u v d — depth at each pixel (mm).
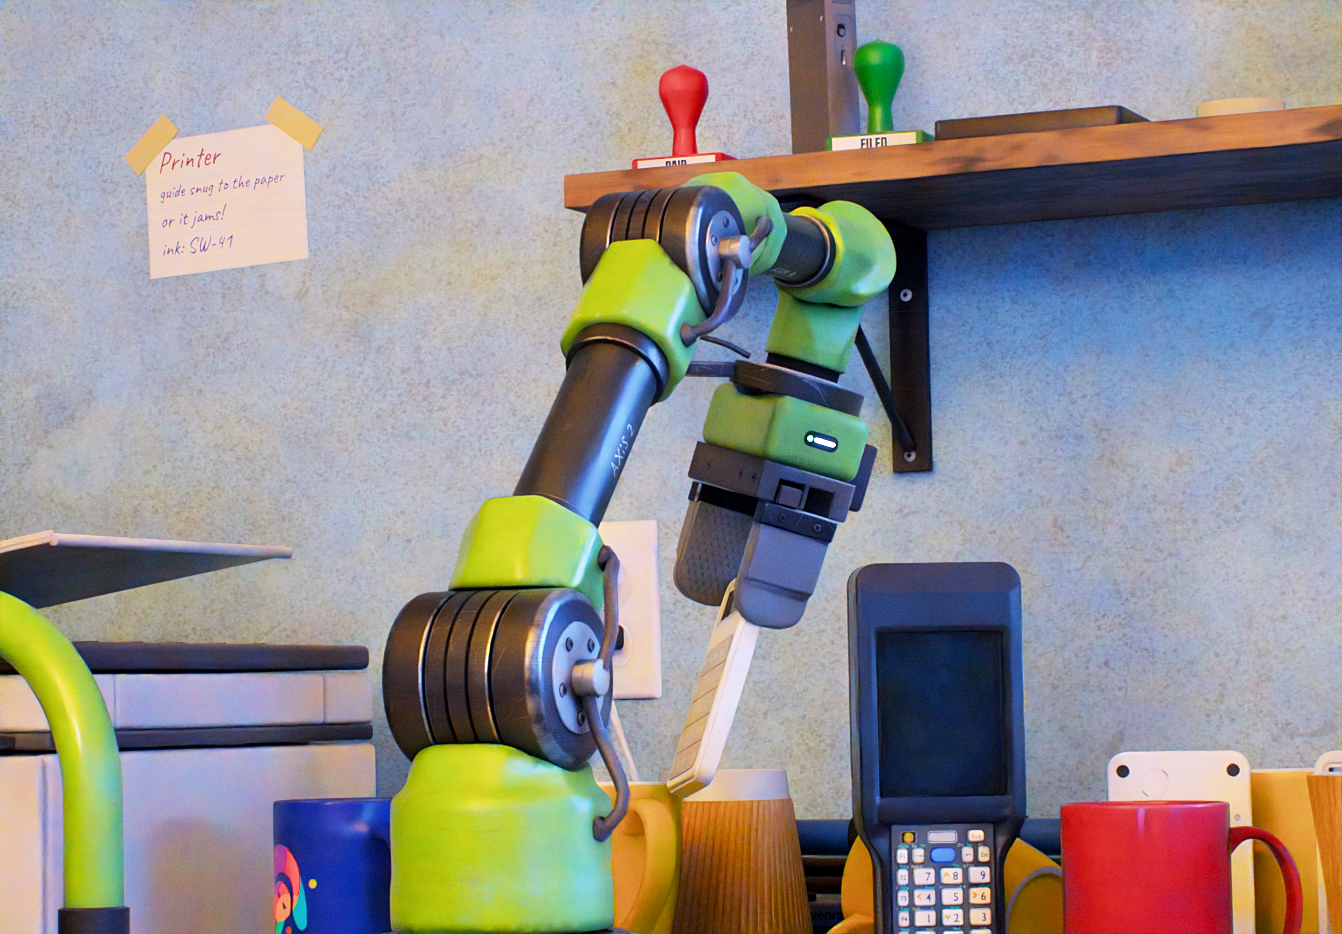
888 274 1825
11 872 1942
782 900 1966
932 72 2215
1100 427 2155
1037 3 2187
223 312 2432
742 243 1629
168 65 2463
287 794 2166
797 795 2228
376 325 2379
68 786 1531
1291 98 2114
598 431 1548
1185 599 2126
